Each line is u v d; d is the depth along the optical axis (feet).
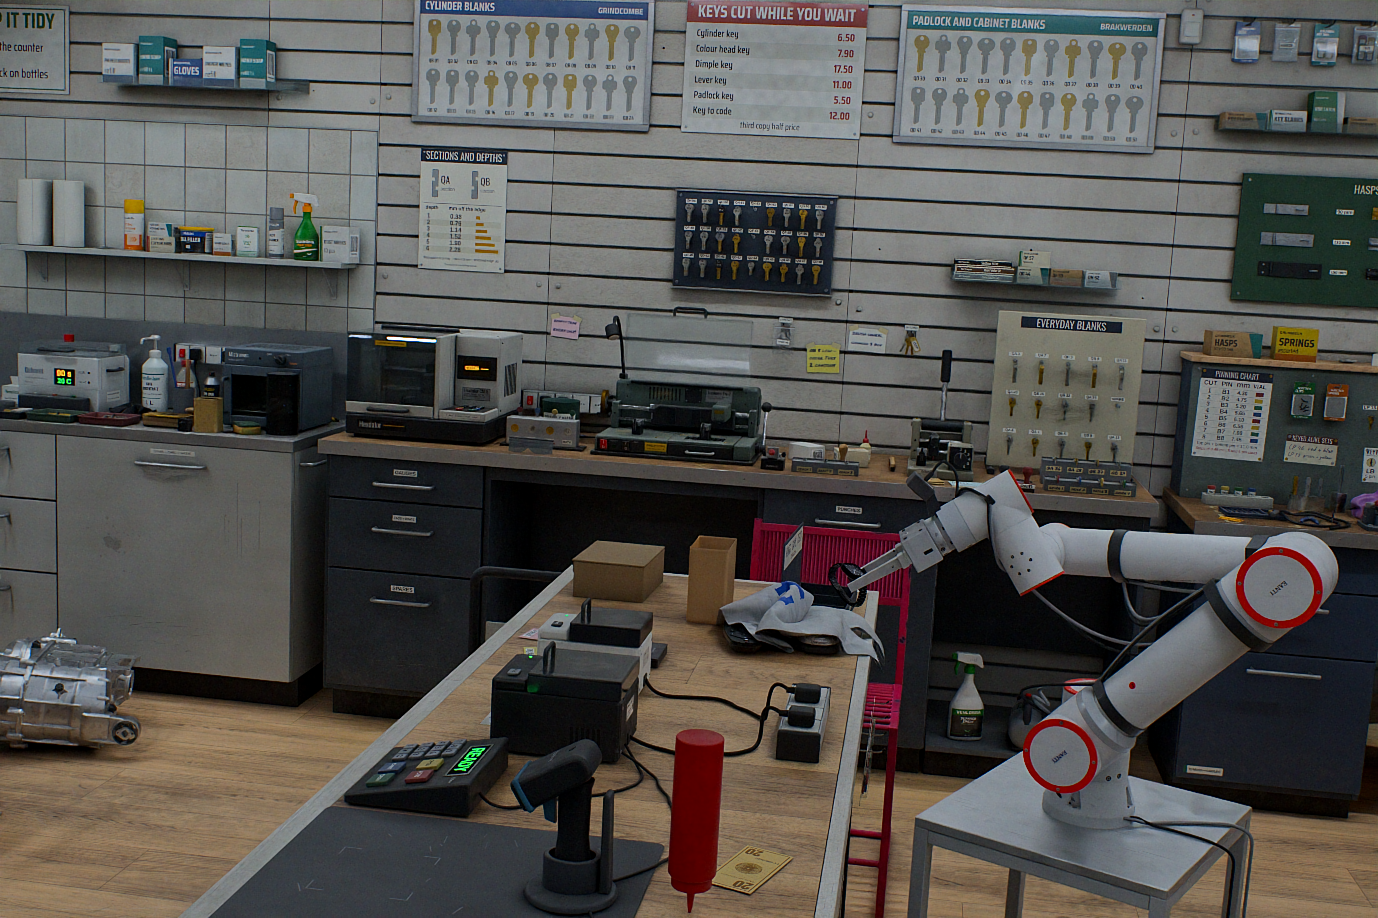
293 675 15.746
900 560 7.867
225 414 15.959
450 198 16.537
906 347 15.861
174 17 16.792
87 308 17.401
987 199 15.662
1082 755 7.488
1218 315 15.462
